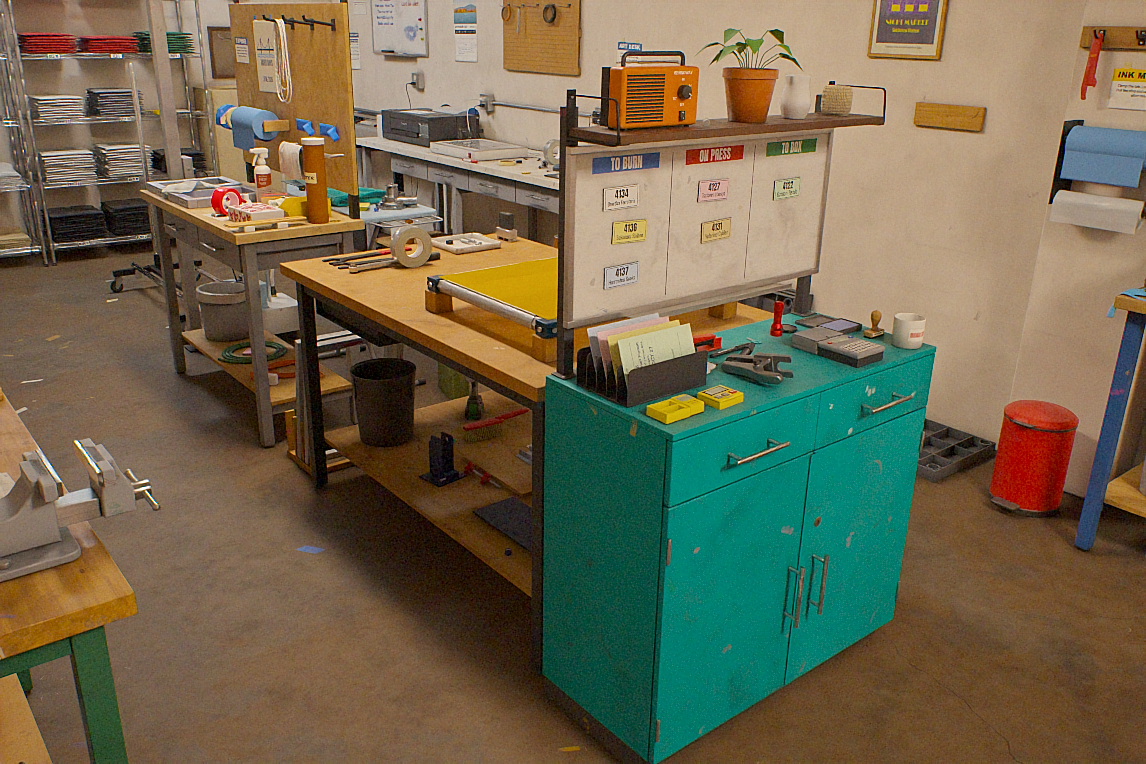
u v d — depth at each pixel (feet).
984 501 11.827
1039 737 7.883
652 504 6.536
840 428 7.481
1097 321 11.343
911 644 9.043
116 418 13.737
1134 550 10.773
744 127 6.874
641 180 7.091
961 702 8.275
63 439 13.025
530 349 8.205
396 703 8.123
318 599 9.555
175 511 11.194
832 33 13.957
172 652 8.715
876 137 13.743
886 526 8.411
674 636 6.869
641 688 7.078
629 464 6.644
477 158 18.181
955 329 13.391
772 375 6.991
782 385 7.124
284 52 12.847
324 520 11.061
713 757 7.595
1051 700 8.323
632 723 7.263
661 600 6.684
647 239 7.302
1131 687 8.509
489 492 10.380
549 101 19.372
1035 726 8.007
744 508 6.967
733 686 7.564
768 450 6.710
